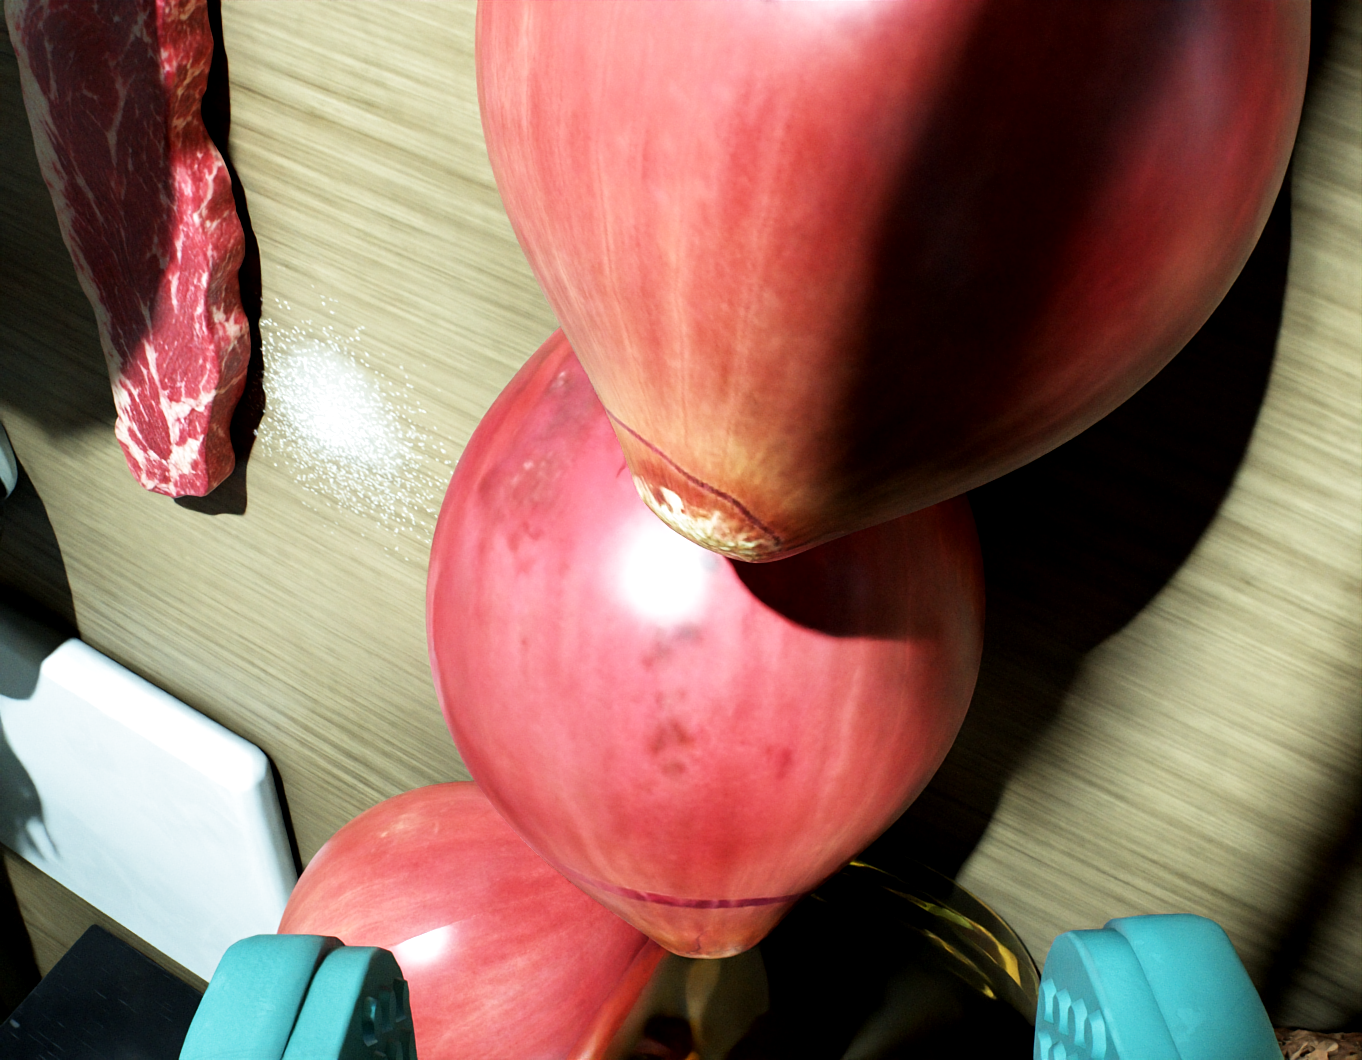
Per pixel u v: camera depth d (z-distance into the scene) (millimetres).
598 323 127
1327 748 216
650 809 178
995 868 276
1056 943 106
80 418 344
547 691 177
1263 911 246
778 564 173
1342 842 227
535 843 194
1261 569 203
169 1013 591
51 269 310
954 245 110
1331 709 211
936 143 106
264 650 370
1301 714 215
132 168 254
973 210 108
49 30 243
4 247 314
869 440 123
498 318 249
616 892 193
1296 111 122
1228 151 114
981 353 116
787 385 120
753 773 176
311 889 310
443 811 312
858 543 176
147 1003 593
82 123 254
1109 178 109
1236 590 207
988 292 112
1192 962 95
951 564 186
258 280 276
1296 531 196
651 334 123
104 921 608
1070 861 263
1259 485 194
